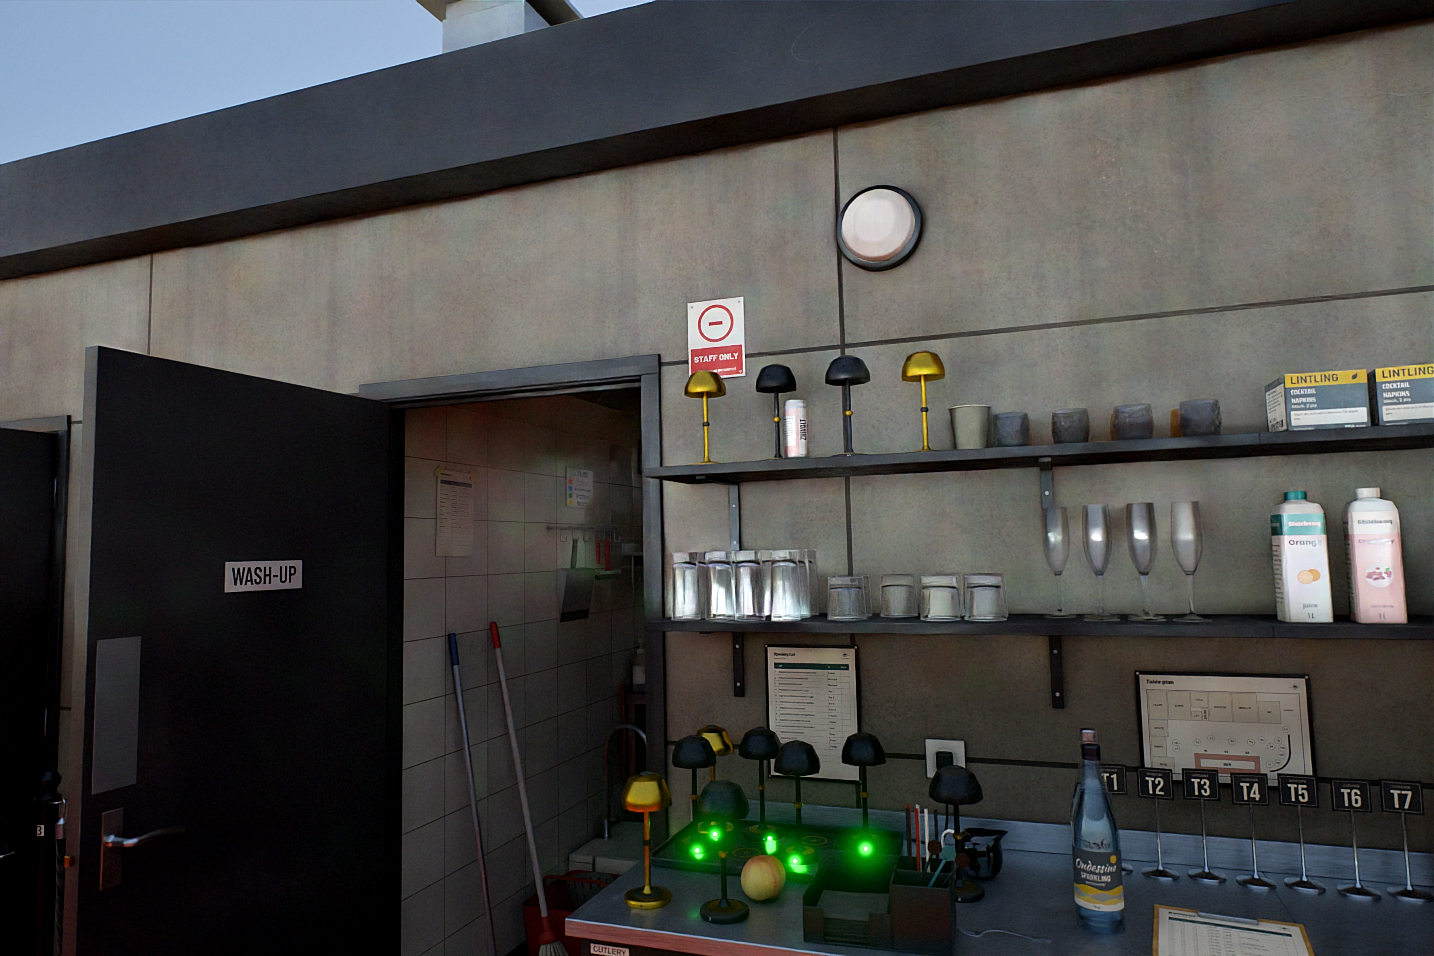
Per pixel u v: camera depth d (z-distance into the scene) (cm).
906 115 215.3
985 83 201.9
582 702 397.7
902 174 214.6
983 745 199.0
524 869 348.8
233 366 283.9
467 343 254.0
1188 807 184.5
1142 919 156.9
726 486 224.1
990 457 176.9
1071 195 201.0
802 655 213.7
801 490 217.4
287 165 256.4
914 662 205.4
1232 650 183.8
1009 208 205.4
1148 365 193.1
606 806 400.6
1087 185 200.0
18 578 295.0
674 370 231.3
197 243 292.5
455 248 257.8
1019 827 193.9
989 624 174.7
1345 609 177.6
